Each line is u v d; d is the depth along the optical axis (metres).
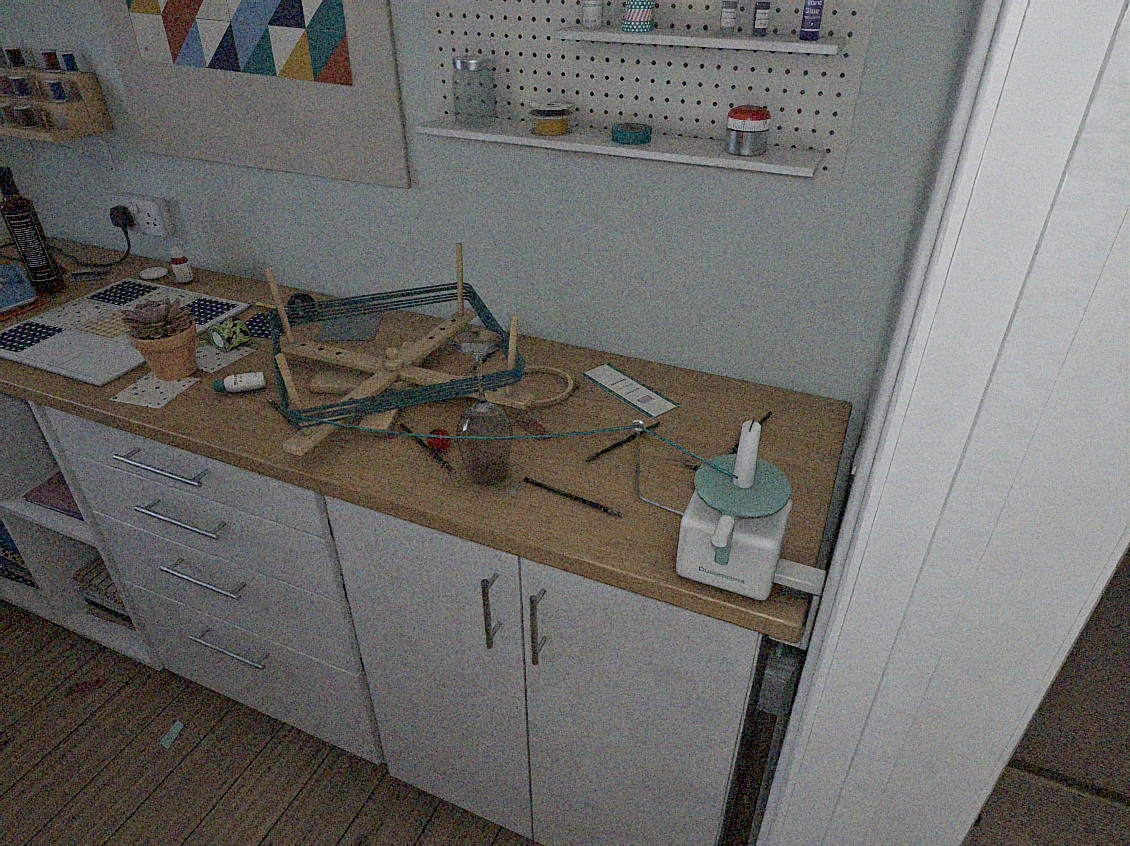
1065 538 0.483
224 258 1.793
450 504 1.066
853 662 0.611
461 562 1.129
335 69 1.390
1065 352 0.415
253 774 1.672
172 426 1.231
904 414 0.490
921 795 0.657
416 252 1.552
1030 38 0.361
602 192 1.319
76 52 1.649
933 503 0.509
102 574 1.907
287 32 1.391
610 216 1.336
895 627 0.575
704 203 1.255
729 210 1.244
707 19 1.095
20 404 1.733
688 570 0.927
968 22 0.989
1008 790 1.646
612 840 1.371
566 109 1.226
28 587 2.051
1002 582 0.518
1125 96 0.349
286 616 1.442
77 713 1.800
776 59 1.085
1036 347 0.420
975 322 0.438
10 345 1.449
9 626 2.023
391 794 1.634
